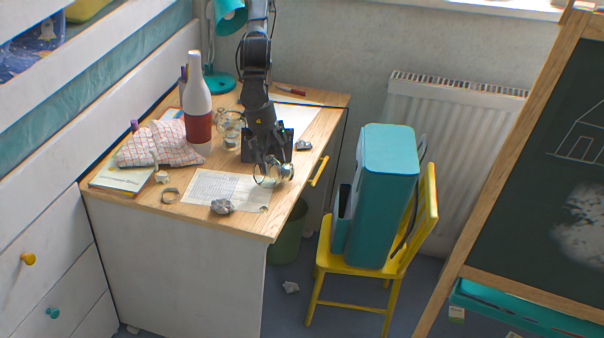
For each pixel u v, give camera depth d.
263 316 1.905
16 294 1.231
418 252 2.106
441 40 1.504
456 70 1.548
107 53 1.299
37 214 1.213
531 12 1.345
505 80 1.516
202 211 1.277
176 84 1.977
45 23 1.116
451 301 1.385
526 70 1.475
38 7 1.019
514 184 1.216
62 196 1.282
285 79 1.786
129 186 1.325
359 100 1.737
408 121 1.630
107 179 1.348
